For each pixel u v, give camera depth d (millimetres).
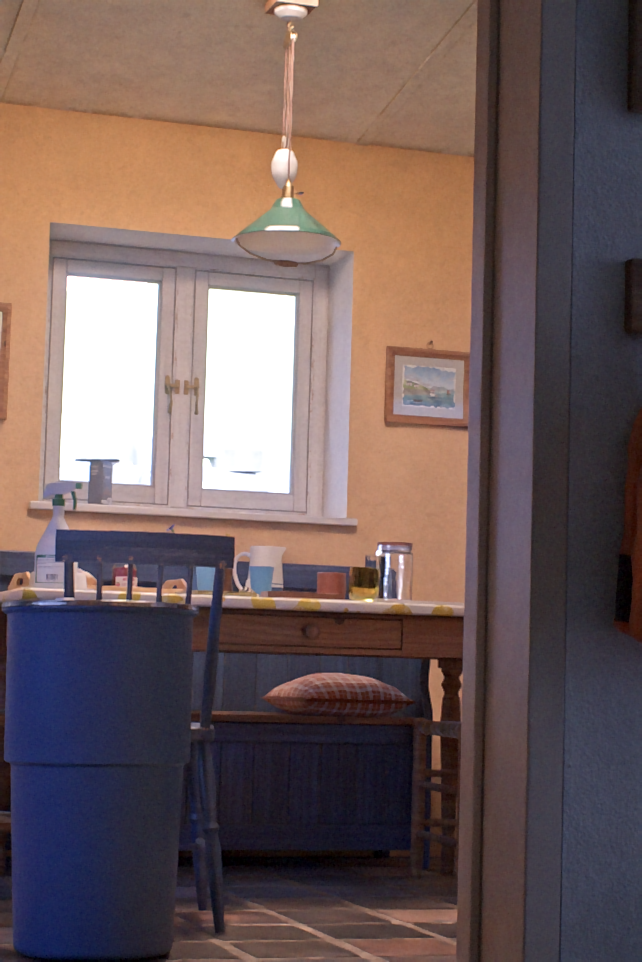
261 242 5552
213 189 6347
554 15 2293
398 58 5914
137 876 3888
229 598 4904
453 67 5980
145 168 6284
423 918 4739
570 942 2205
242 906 4874
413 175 6565
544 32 2287
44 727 3886
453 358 6539
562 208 2276
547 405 2250
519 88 2337
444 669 5861
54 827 3875
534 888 2197
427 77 6043
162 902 3937
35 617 3926
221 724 5784
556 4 2295
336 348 6595
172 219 6297
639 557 2171
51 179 6187
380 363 6474
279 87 6090
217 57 5884
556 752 2218
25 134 6173
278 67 5957
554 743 2218
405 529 6454
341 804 5890
